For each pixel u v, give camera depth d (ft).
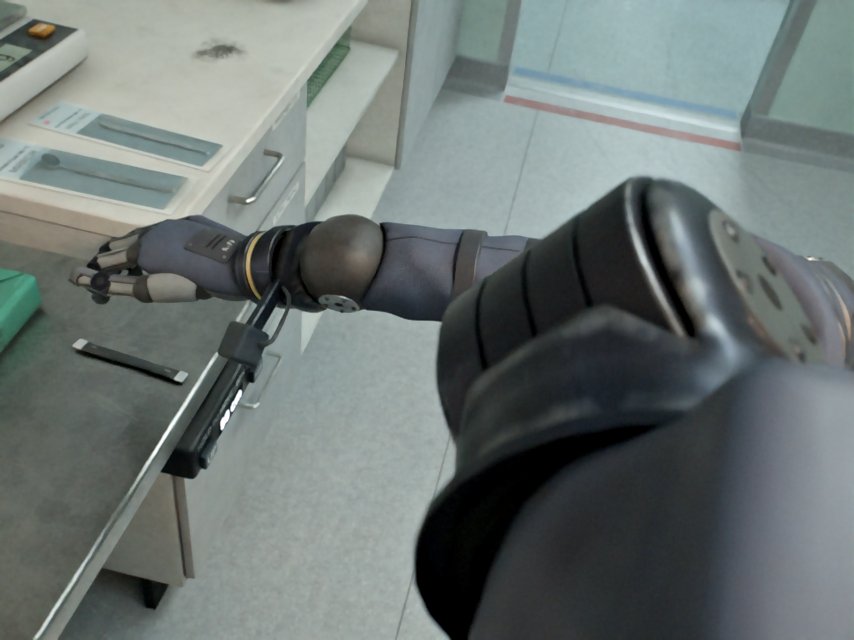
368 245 1.984
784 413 0.496
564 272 0.822
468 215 8.821
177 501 4.422
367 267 1.979
